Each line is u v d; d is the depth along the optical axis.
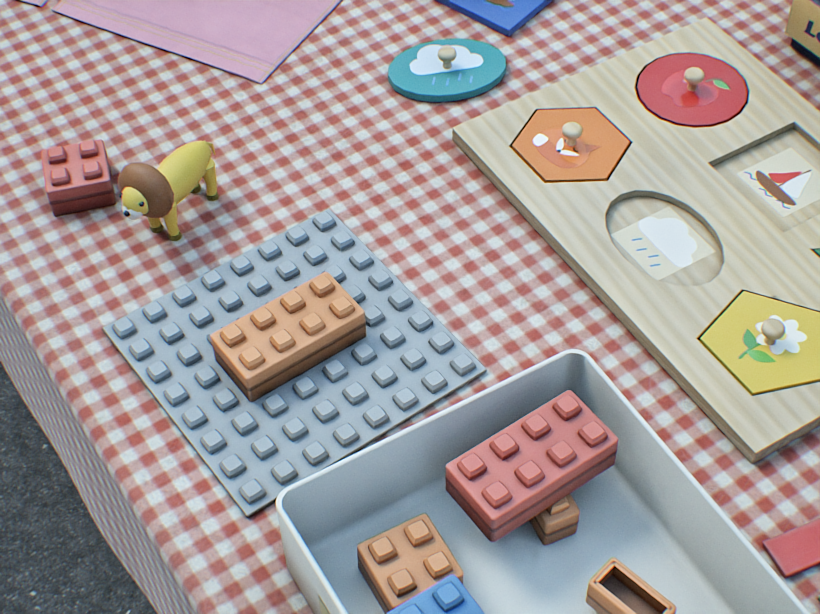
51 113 0.940
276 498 0.736
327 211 0.870
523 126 0.905
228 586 0.706
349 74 0.959
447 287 0.832
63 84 0.959
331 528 0.713
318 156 0.907
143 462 0.756
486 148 0.892
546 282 0.833
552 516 0.697
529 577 0.702
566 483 0.688
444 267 0.842
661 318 0.798
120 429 0.771
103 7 1.009
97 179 0.866
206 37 0.984
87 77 0.963
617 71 0.937
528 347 0.801
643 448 0.699
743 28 0.981
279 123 0.928
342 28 0.991
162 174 0.821
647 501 0.721
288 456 0.752
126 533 0.821
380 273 0.829
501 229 0.862
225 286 0.831
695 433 0.761
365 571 0.690
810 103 0.930
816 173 0.879
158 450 0.761
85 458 0.829
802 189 0.870
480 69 0.948
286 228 0.866
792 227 0.850
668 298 0.807
